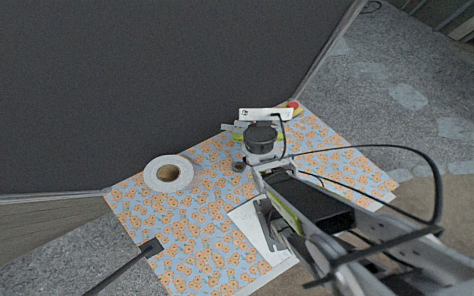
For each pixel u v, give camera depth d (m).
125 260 1.155
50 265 1.144
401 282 0.109
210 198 0.494
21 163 0.239
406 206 1.266
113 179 0.461
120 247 1.179
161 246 0.449
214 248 0.454
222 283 0.430
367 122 1.481
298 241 0.236
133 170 0.474
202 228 0.469
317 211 0.154
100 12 0.134
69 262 1.150
